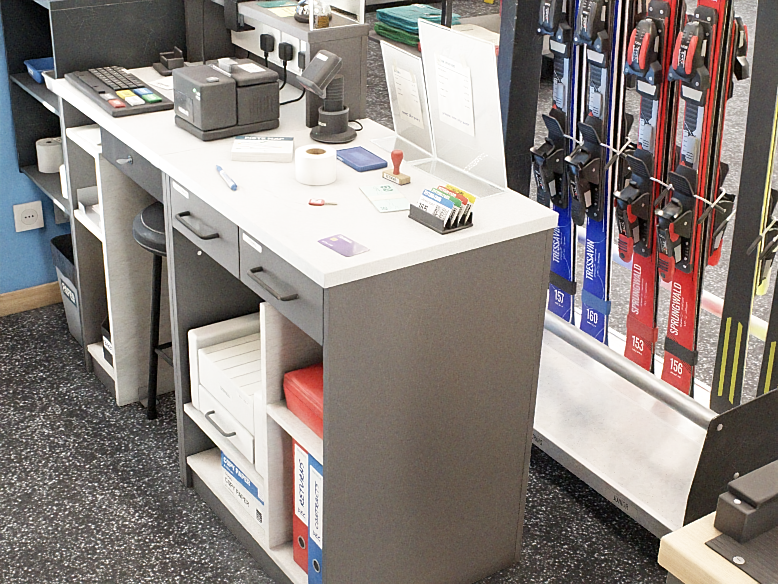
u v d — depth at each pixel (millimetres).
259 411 2317
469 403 2237
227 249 2228
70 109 2870
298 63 2714
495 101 2153
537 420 2812
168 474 2785
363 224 2088
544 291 2234
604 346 2576
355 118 2625
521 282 2187
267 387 2239
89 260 3063
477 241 2072
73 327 3336
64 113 2865
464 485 2325
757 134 2426
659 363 3085
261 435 2337
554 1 2733
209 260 2525
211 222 2262
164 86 2804
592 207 2905
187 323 2557
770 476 1388
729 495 1371
